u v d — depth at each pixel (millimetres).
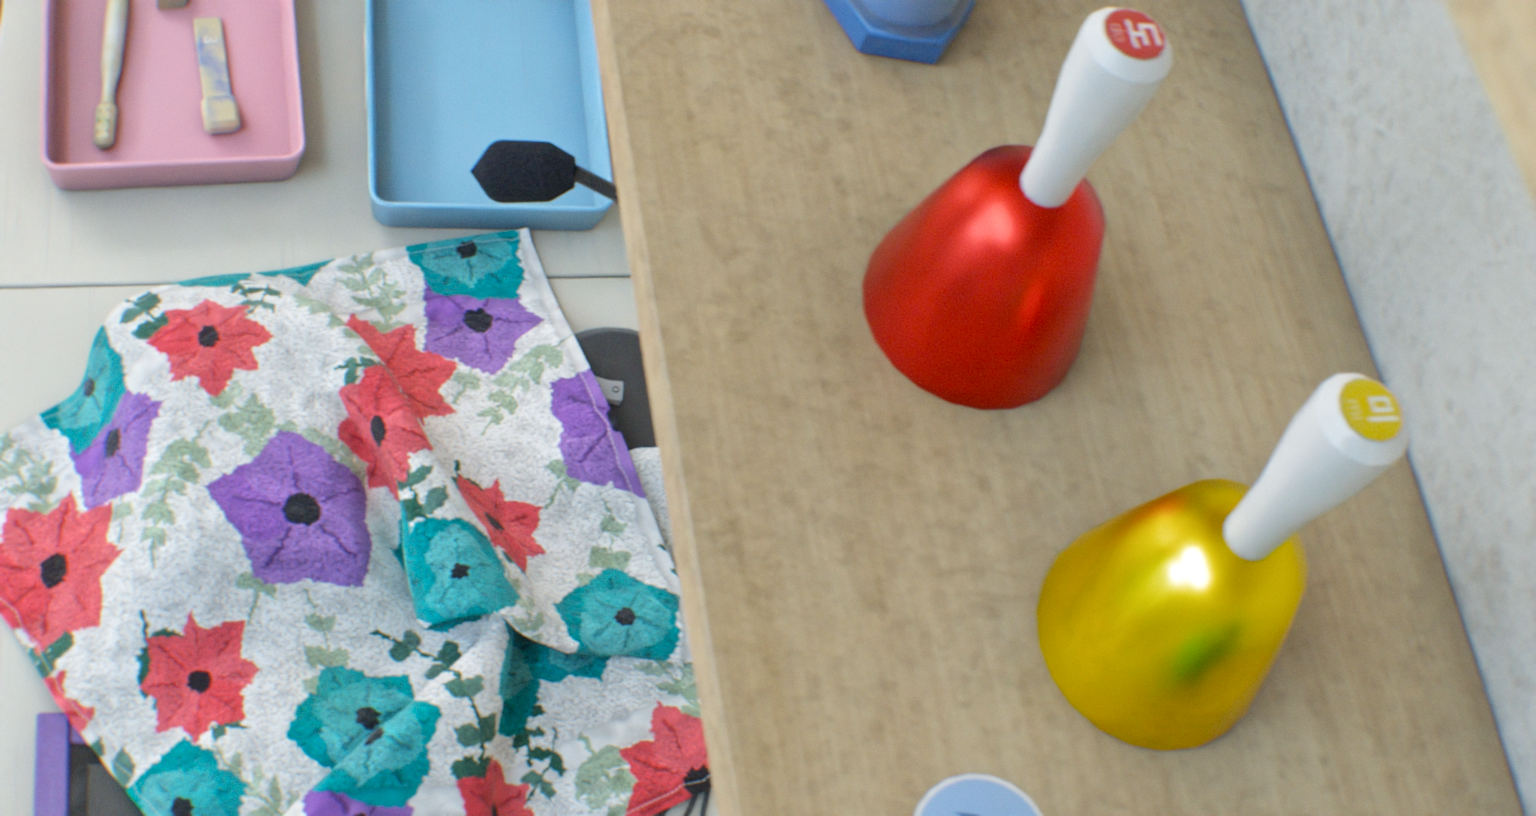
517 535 1059
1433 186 586
